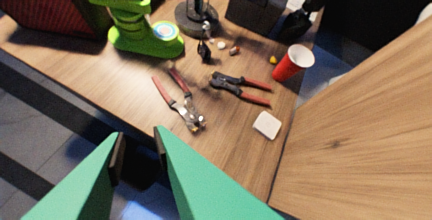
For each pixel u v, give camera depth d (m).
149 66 0.437
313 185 0.241
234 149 0.387
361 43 1.921
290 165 0.336
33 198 0.833
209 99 0.430
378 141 0.176
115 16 0.379
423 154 0.133
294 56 0.452
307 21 0.540
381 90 0.206
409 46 0.197
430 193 0.118
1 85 1.024
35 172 0.878
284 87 0.494
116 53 0.435
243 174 0.367
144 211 0.894
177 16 0.488
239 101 0.444
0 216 0.783
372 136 0.186
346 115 0.246
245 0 0.486
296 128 0.396
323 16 1.883
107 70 0.410
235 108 0.433
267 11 0.488
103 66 0.413
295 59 0.458
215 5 0.595
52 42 0.414
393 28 1.670
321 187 0.223
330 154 0.238
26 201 0.822
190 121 0.376
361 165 0.182
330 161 0.231
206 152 0.372
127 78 0.411
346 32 1.903
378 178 0.158
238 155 0.383
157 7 0.535
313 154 0.278
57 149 0.938
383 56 0.231
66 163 0.919
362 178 0.173
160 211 0.907
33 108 1.003
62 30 0.408
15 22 0.418
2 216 0.784
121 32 0.446
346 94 0.271
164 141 0.057
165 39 0.410
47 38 0.416
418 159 0.135
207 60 0.479
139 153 1.005
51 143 0.945
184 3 0.517
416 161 0.135
